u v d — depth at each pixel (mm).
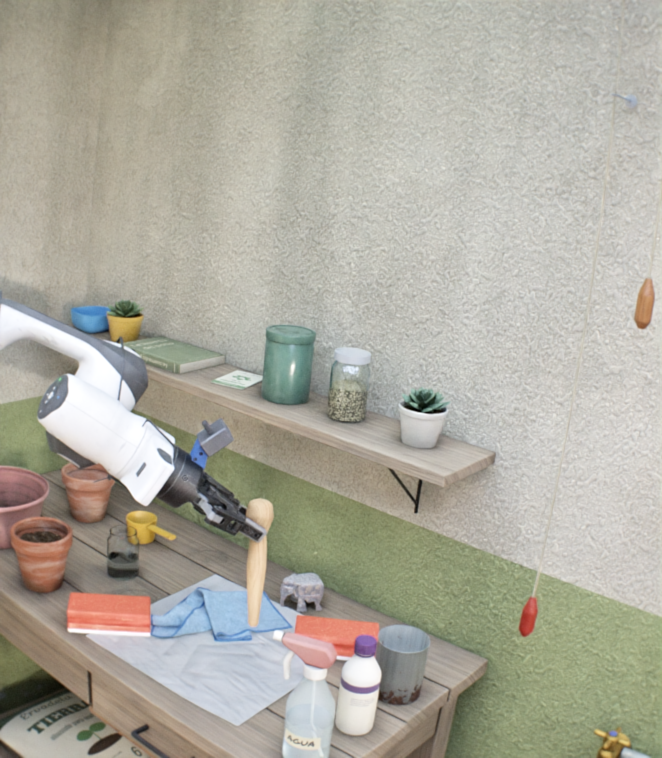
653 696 1417
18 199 1957
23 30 1825
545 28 1358
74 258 2135
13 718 2075
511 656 1589
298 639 1236
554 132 1385
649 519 1387
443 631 1676
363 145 1618
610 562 1441
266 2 1703
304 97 1683
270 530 1917
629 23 1267
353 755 1301
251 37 1741
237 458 1944
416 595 1703
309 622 1590
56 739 1984
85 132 2055
